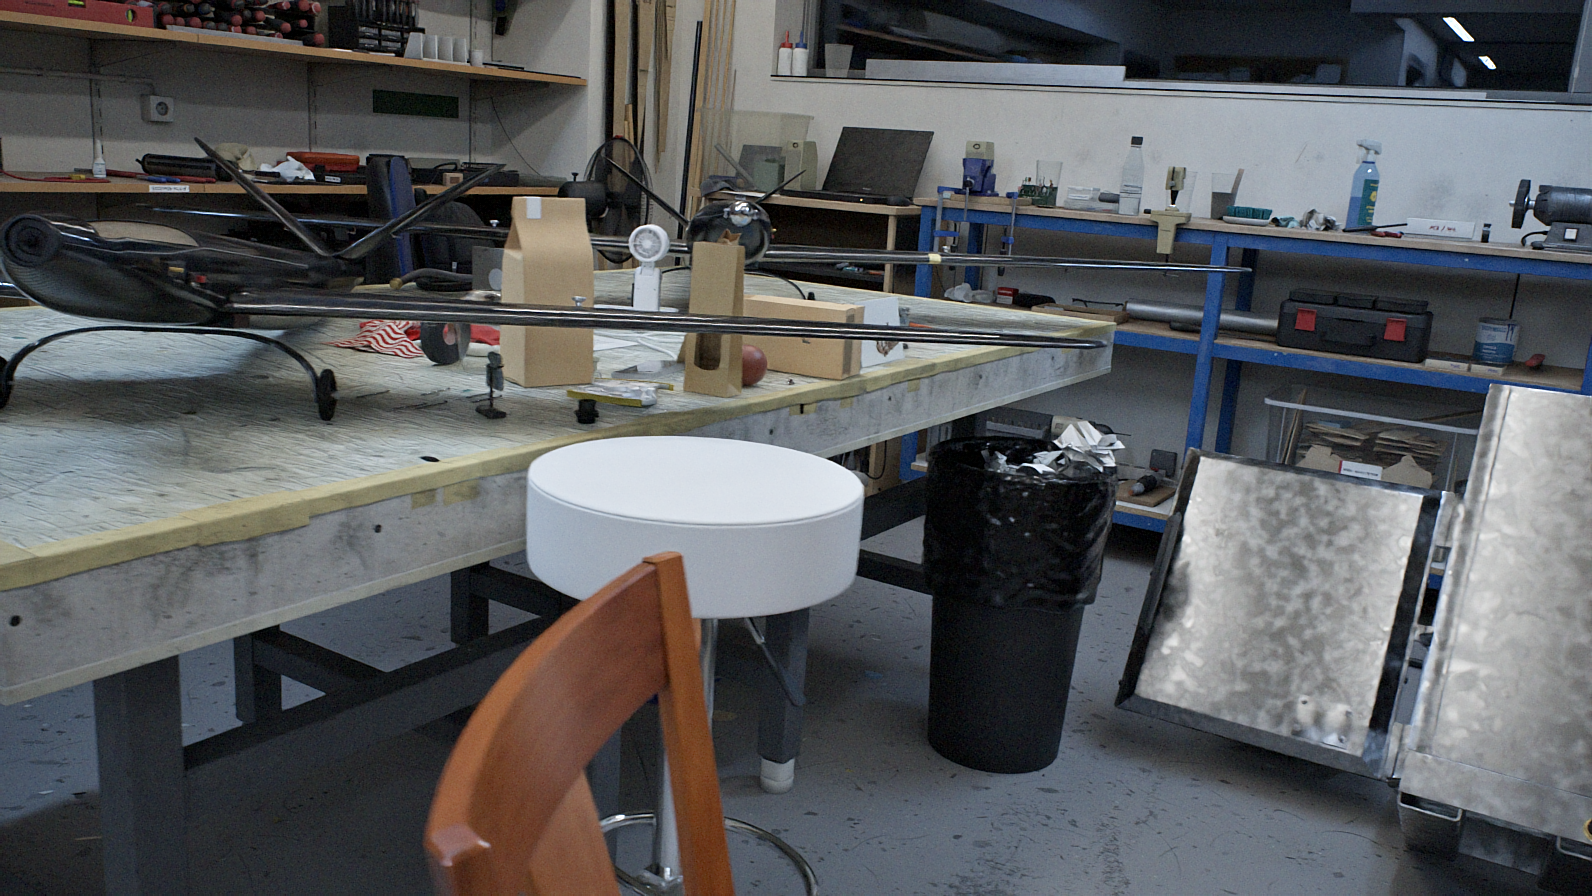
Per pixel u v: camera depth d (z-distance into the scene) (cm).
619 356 206.1
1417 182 380.7
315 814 227.1
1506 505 210.3
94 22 313.1
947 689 260.1
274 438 140.3
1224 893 221.3
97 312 123.0
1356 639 254.8
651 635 94.0
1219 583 269.9
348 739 154.3
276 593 118.4
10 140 346.2
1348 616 257.1
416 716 162.8
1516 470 211.7
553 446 145.3
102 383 161.7
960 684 257.2
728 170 503.6
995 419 447.9
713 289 177.1
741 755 259.2
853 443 202.3
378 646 300.8
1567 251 334.9
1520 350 374.1
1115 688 304.8
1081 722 285.1
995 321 281.7
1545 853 218.5
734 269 175.1
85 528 107.0
